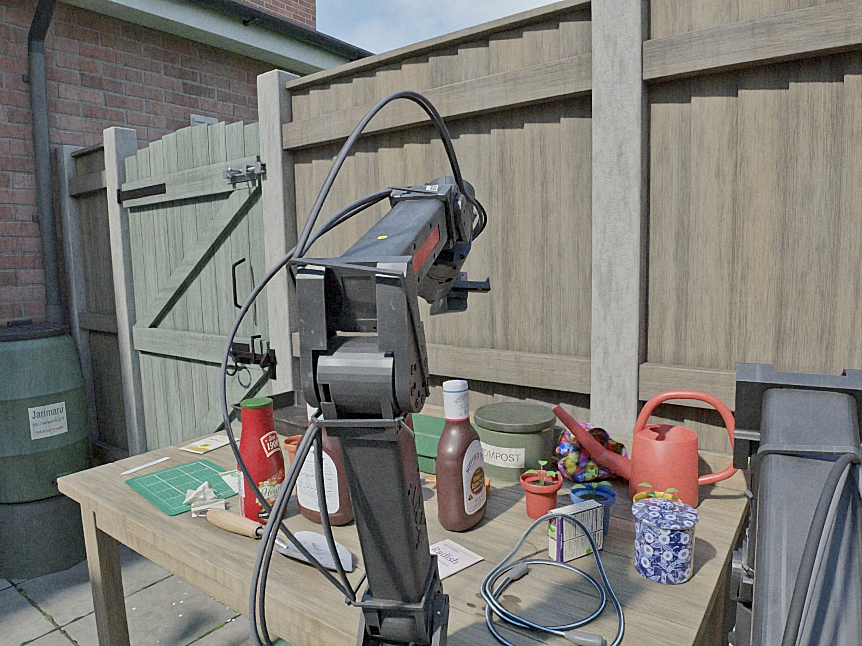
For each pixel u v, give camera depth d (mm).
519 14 1247
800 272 1007
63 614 2035
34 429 2240
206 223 2036
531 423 1095
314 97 1676
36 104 2531
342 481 924
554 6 1198
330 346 428
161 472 1192
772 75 1001
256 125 1818
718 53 1010
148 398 2429
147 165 2239
